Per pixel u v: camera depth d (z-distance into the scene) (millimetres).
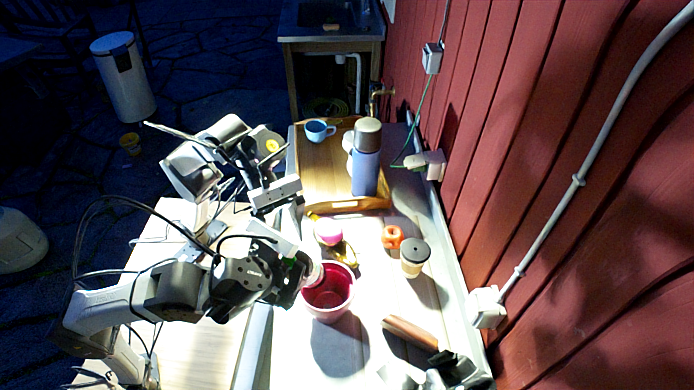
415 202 1241
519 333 710
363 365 877
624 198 423
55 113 2763
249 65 3599
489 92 808
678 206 346
